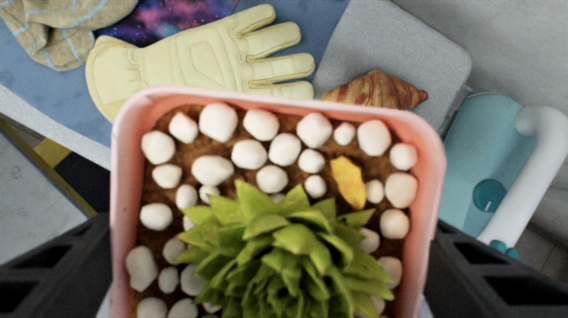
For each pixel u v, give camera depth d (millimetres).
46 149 1069
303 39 474
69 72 448
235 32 436
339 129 94
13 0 430
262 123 92
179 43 420
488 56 539
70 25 415
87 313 80
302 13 473
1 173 514
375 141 91
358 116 96
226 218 94
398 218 93
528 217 381
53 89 447
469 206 443
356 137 99
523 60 504
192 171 94
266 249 85
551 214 1166
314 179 96
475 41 521
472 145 457
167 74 418
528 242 1465
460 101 734
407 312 95
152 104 94
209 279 83
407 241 99
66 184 558
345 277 93
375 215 100
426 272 90
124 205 94
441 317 82
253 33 443
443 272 81
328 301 85
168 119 100
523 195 381
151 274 97
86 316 80
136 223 101
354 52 482
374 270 91
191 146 100
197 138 100
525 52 486
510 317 63
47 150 1070
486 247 84
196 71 421
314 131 91
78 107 450
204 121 93
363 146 94
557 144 378
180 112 99
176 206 102
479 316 68
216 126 91
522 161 448
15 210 518
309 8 473
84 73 450
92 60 401
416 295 91
